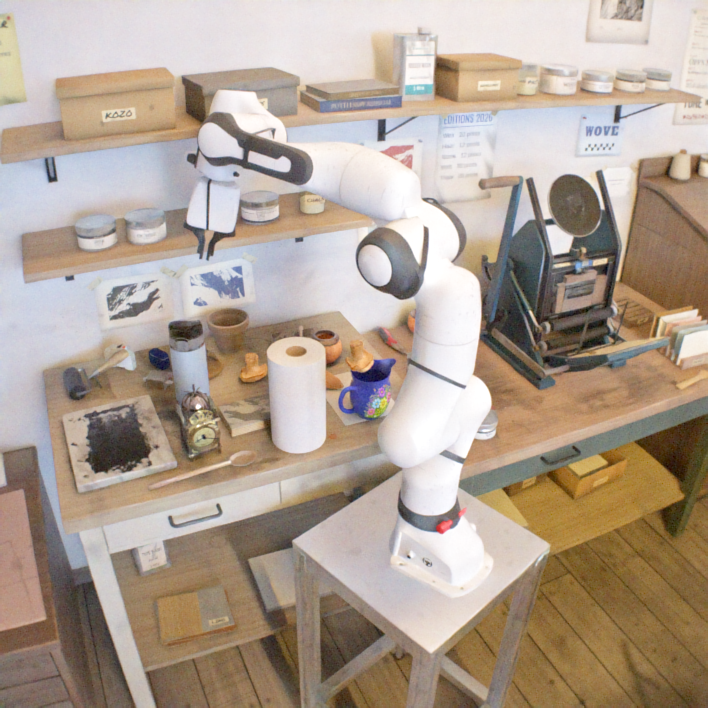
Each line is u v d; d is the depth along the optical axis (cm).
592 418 185.0
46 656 140.0
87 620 213.3
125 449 154.2
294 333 199.3
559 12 199.3
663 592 223.1
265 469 152.4
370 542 146.4
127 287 186.9
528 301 197.8
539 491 240.6
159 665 177.5
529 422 183.7
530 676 197.4
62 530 215.4
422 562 137.7
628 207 248.4
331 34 176.6
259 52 171.7
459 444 129.9
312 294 212.0
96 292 184.0
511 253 200.9
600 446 195.3
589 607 219.3
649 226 242.6
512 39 197.7
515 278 200.1
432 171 208.4
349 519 152.3
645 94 197.9
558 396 194.0
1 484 178.6
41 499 175.9
